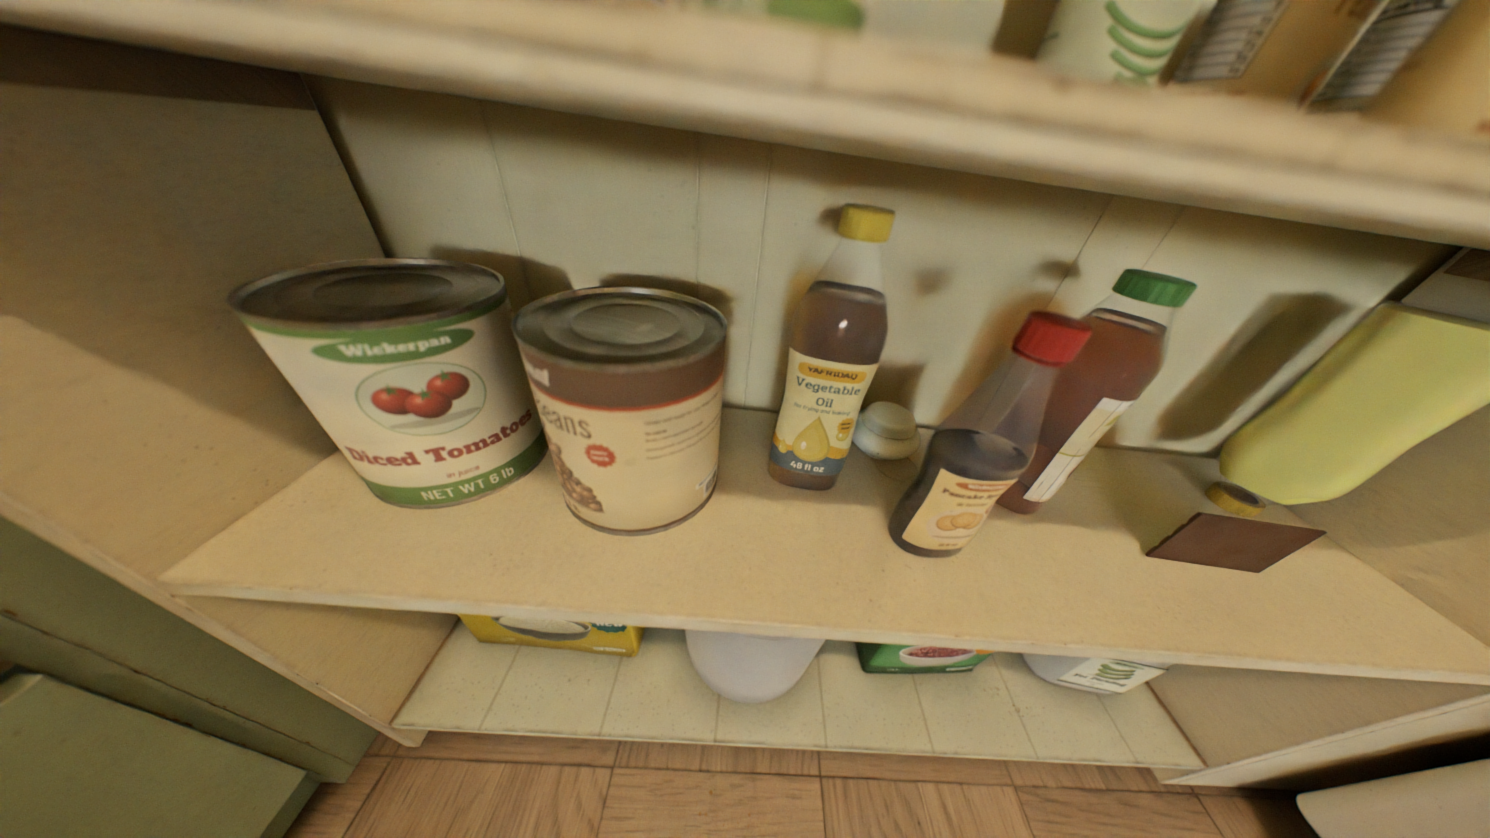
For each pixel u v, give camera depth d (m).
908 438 0.438
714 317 0.325
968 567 0.353
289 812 0.455
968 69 0.097
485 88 0.136
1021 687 0.591
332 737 0.468
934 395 0.522
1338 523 0.446
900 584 0.330
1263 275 0.419
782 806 0.523
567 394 0.247
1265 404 0.523
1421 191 0.112
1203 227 0.391
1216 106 0.101
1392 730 0.416
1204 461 0.556
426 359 0.268
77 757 0.269
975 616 0.315
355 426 0.277
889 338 0.471
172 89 0.246
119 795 0.290
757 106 0.103
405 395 0.272
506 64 0.098
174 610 0.286
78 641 0.274
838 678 0.570
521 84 0.101
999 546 0.379
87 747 0.272
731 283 0.433
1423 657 0.334
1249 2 0.223
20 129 0.201
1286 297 0.433
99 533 0.240
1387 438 0.359
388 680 0.465
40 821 0.256
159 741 0.308
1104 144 0.107
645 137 0.352
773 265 0.420
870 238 0.265
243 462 0.306
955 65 0.097
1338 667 0.321
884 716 0.538
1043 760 0.524
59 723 0.260
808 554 0.344
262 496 0.321
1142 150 0.107
